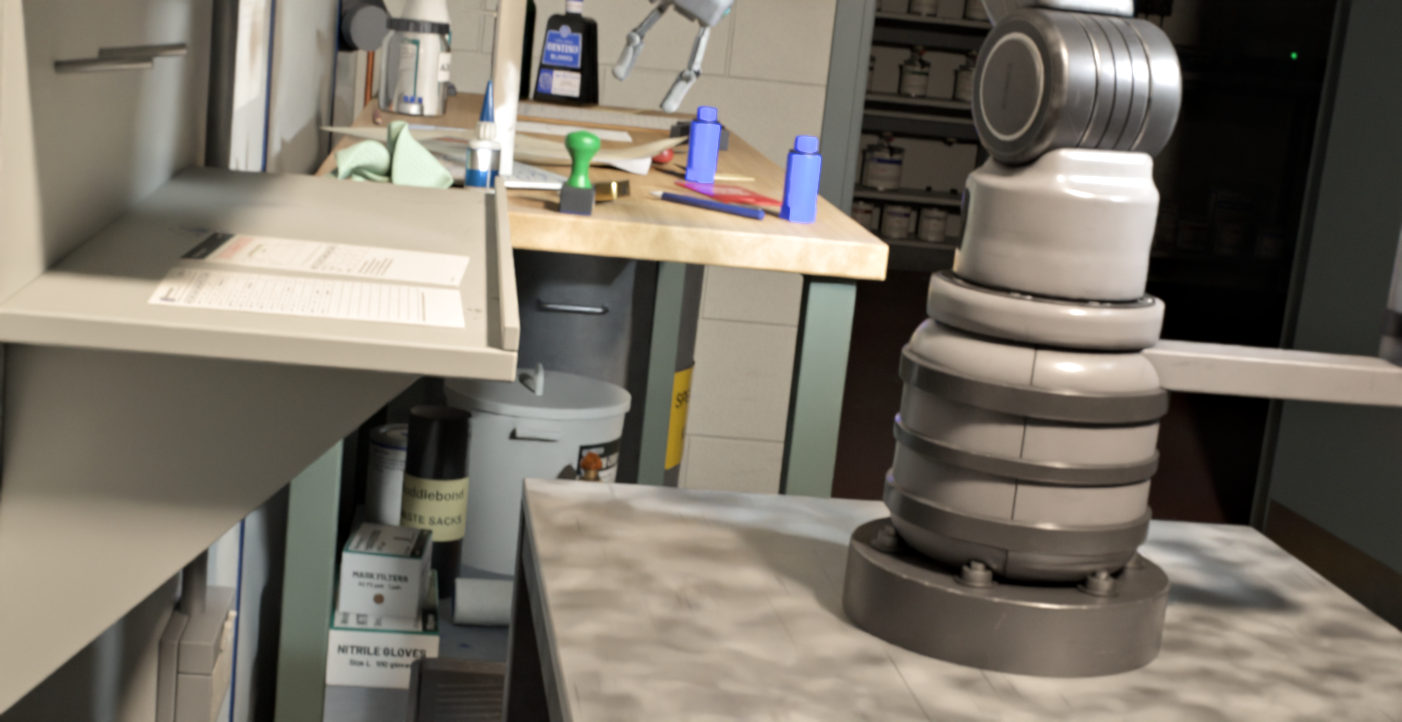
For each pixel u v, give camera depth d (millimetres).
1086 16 1228
